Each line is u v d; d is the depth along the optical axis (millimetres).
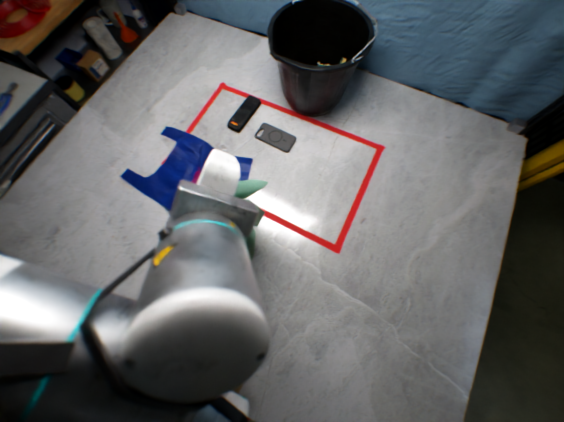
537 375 1377
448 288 738
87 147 939
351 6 766
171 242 211
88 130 965
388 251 779
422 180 854
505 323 1471
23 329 152
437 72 898
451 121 930
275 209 835
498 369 1395
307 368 682
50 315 164
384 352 689
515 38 705
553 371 1380
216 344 151
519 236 1639
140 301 158
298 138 923
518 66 753
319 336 707
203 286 151
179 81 1031
